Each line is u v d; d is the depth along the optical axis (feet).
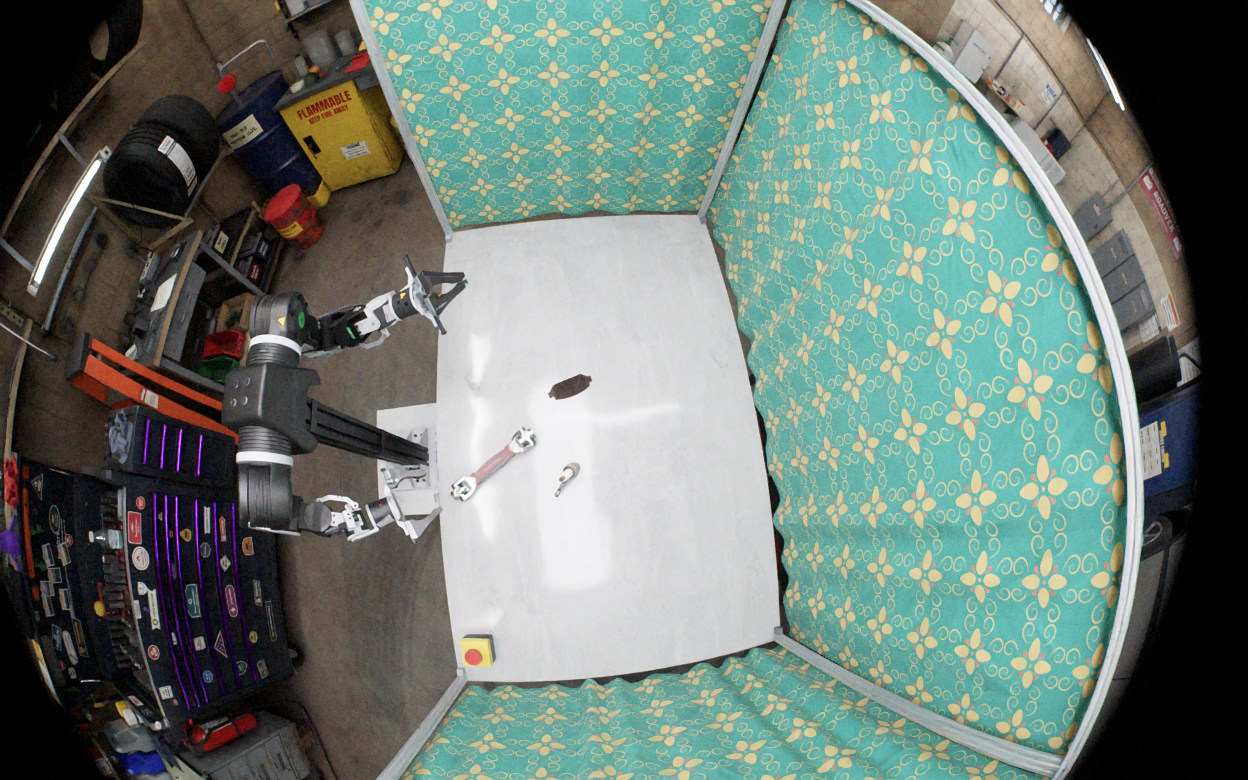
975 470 0.979
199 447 3.061
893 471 1.544
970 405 1.007
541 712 2.012
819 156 1.716
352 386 5.573
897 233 1.294
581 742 1.636
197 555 2.627
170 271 3.099
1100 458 0.332
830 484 2.140
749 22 1.532
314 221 6.105
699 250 3.499
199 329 4.638
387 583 4.755
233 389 1.350
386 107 5.755
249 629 3.165
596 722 1.803
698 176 3.150
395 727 4.034
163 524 2.214
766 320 2.885
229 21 2.148
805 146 1.797
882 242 1.407
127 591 1.529
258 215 6.266
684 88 2.194
